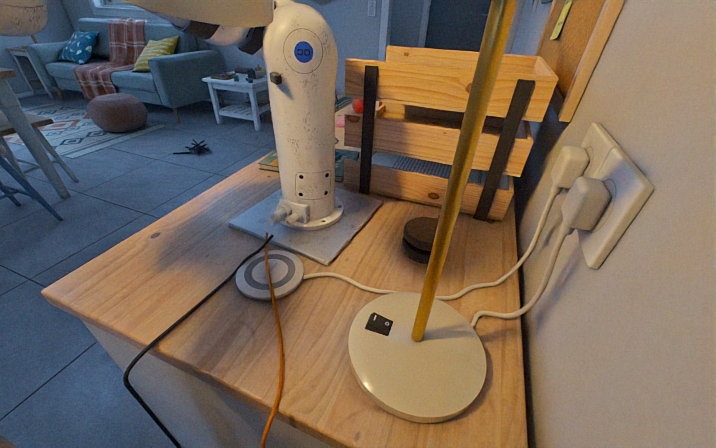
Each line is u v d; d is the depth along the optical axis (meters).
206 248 0.487
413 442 0.277
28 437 0.897
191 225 0.536
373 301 0.386
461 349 0.326
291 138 0.439
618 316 0.224
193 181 2.194
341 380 0.321
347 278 0.433
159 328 0.366
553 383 0.295
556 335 0.316
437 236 0.247
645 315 0.197
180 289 0.416
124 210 1.871
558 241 0.306
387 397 0.290
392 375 0.302
